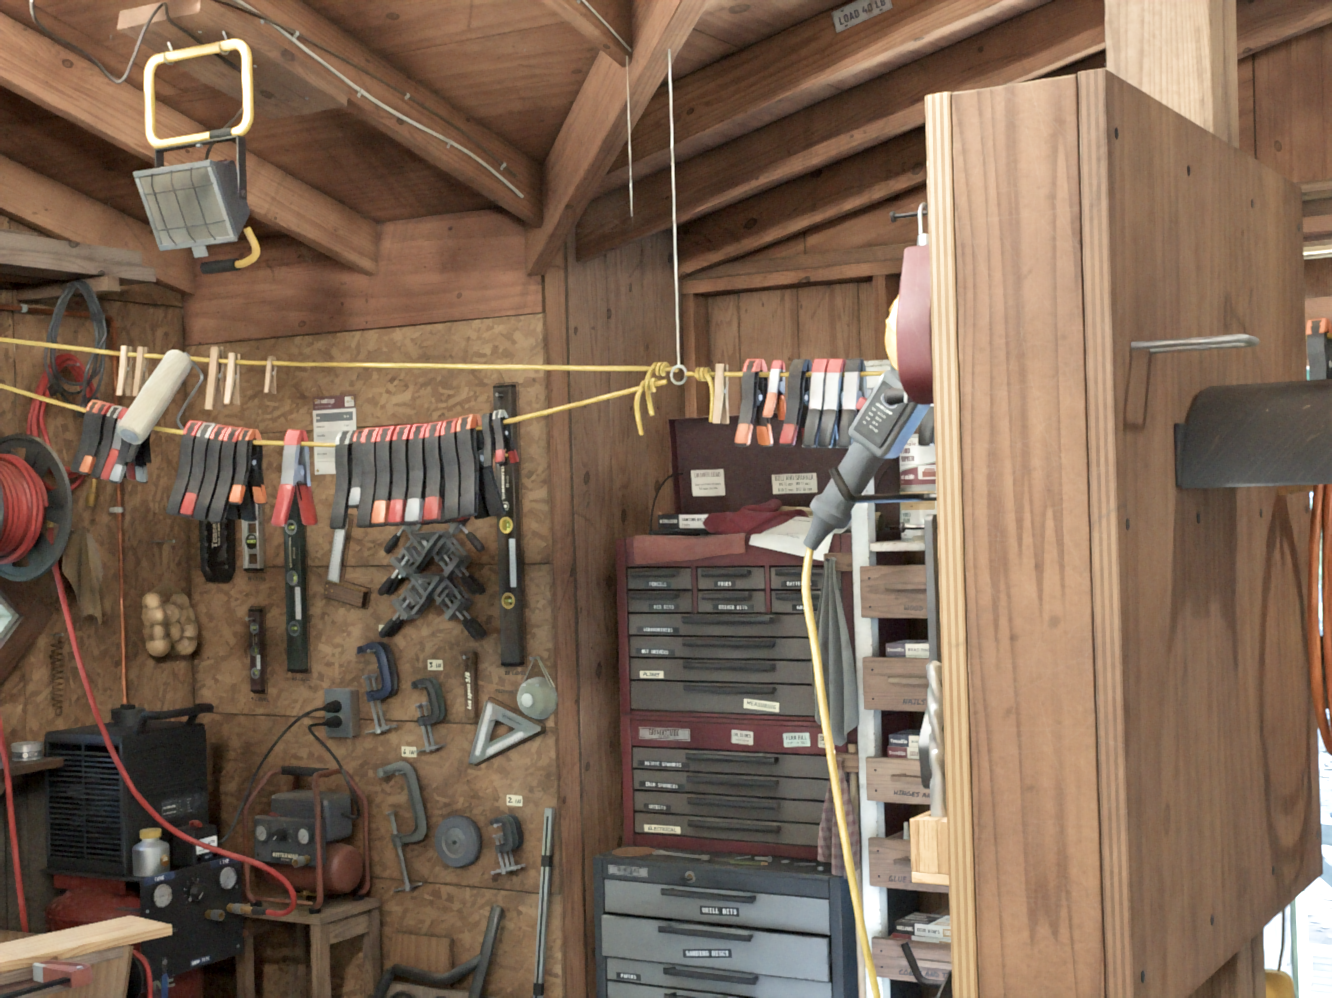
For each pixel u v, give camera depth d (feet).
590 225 15.612
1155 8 5.110
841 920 14.106
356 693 16.247
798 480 15.953
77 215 16.037
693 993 14.777
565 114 13.492
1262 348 5.194
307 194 15.348
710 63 13.099
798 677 14.774
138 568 16.734
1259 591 5.088
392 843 15.980
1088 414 4.027
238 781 17.015
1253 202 5.136
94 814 15.231
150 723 15.887
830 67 12.624
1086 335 4.027
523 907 15.417
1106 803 4.020
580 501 15.651
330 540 16.421
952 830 4.201
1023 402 4.101
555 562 15.301
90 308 14.934
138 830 15.184
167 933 11.509
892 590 13.650
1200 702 4.531
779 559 14.841
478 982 15.295
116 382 16.413
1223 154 4.866
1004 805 4.137
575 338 15.651
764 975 14.450
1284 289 5.452
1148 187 4.259
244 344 16.903
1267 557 5.181
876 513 15.253
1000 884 4.145
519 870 15.432
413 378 15.925
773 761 14.769
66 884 15.341
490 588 15.543
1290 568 5.425
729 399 17.301
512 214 15.374
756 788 14.981
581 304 15.746
